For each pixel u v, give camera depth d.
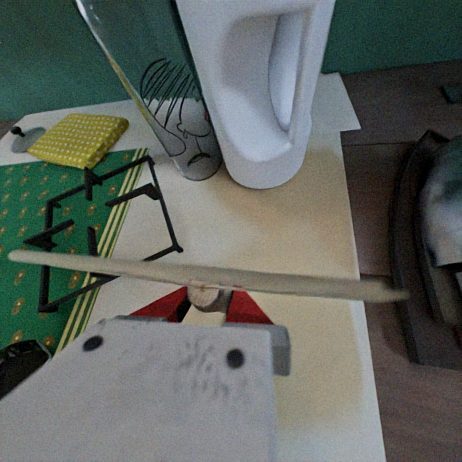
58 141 0.377
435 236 0.176
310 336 0.175
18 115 0.612
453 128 0.272
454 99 0.287
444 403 0.160
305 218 0.227
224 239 0.236
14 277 0.278
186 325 0.074
